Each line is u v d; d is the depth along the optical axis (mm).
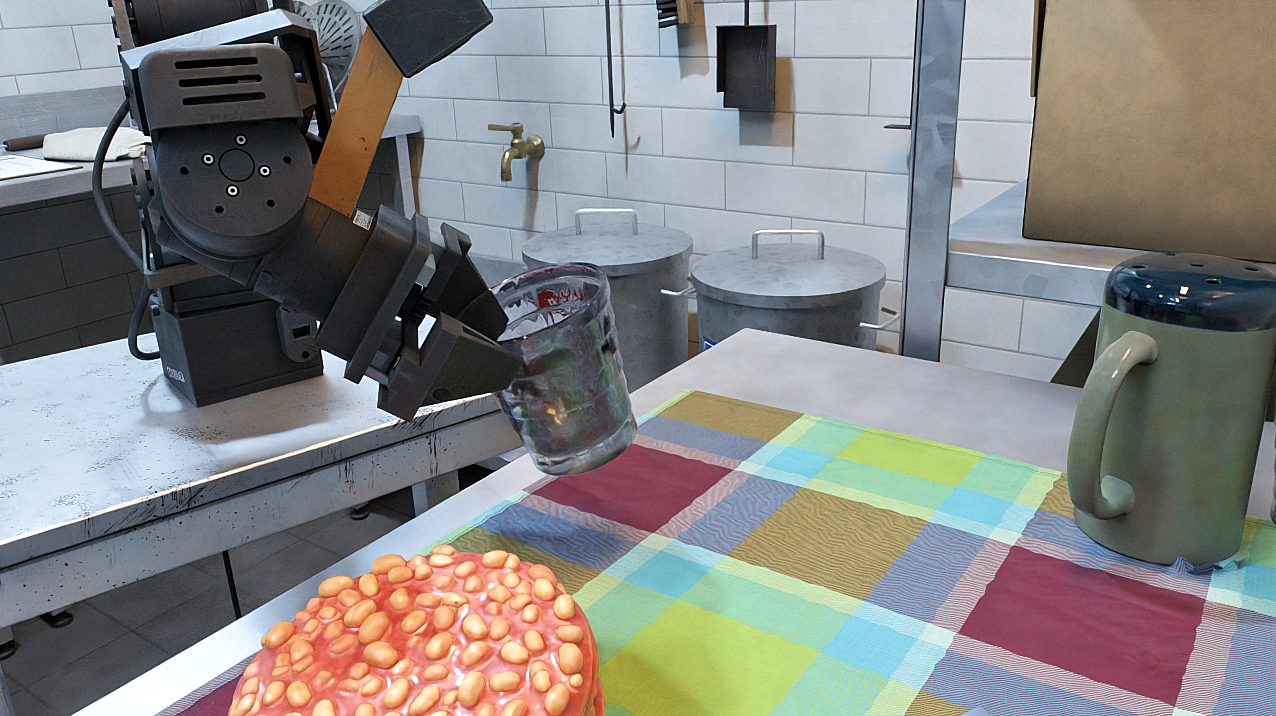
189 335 699
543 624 367
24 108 2237
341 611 382
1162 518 495
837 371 771
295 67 472
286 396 727
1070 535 533
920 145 770
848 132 1822
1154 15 713
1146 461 490
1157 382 476
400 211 2488
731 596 492
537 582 383
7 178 1740
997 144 1676
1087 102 755
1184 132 725
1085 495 484
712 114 1976
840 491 588
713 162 2008
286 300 456
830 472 611
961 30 727
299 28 438
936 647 449
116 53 2417
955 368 767
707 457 637
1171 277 472
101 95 2369
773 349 822
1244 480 490
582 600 494
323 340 448
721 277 1607
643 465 630
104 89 2372
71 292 2428
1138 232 763
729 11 1886
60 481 611
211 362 713
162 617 1969
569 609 370
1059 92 764
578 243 1829
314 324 741
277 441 654
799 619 472
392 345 462
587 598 495
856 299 1552
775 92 1882
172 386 755
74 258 2420
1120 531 510
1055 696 415
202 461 630
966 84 1675
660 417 699
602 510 578
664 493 594
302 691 344
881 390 732
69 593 575
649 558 527
